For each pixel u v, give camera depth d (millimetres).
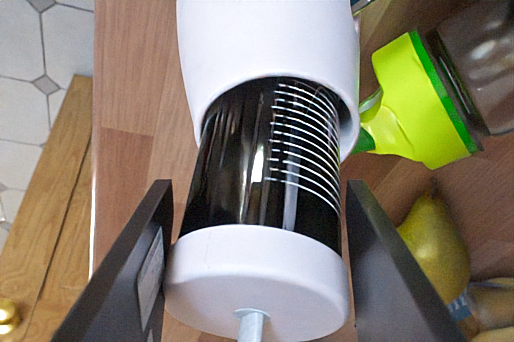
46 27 1276
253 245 100
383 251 85
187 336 645
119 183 364
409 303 70
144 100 295
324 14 149
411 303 69
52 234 1050
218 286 103
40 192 1109
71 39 1307
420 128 217
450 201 388
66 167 1175
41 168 1151
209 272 99
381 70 226
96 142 327
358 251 107
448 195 381
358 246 107
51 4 1221
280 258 99
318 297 103
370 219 96
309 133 128
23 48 1330
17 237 1022
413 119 216
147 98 294
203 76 146
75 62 1370
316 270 101
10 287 951
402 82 217
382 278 86
